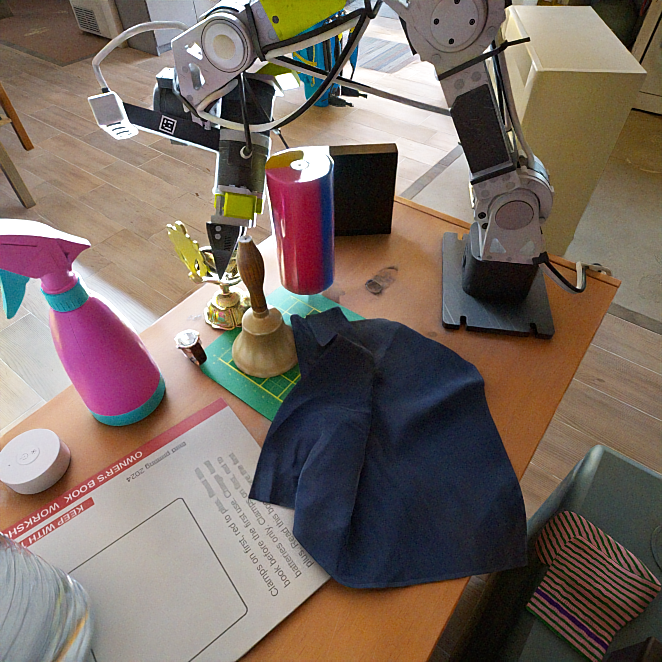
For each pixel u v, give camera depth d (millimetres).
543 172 487
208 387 510
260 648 351
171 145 2852
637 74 1522
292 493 424
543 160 1774
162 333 565
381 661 344
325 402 482
